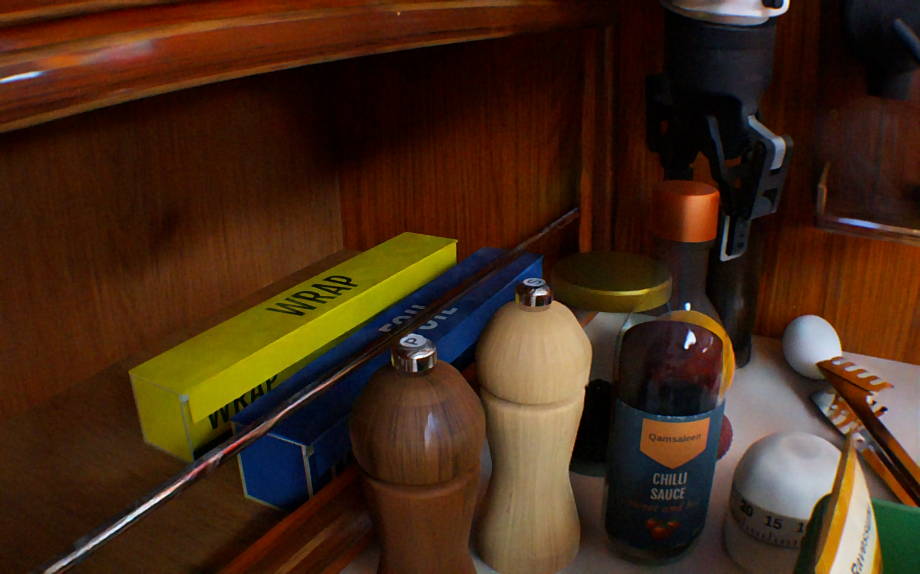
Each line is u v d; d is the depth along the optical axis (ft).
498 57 2.187
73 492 1.362
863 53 1.420
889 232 1.485
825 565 0.641
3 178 1.513
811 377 1.774
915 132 1.632
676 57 1.523
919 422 1.579
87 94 0.645
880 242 1.807
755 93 1.502
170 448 1.488
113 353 1.887
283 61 0.876
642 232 2.147
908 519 0.892
